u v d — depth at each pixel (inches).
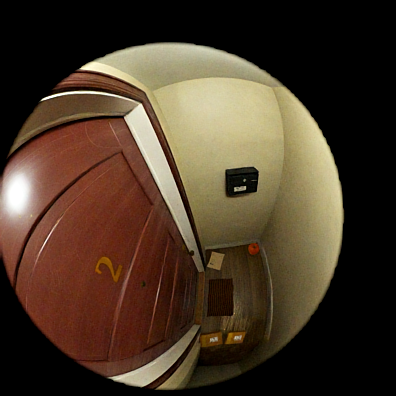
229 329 28.91
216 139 25.25
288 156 16.91
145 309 11.32
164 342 11.91
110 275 8.48
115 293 8.46
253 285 41.78
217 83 10.63
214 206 44.70
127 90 5.77
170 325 16.31
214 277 56.69
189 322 30.79
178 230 31.10
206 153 29.40
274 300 23.90
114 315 7.04
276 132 15.05
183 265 31.46
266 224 45.97
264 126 16.01
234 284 48.16
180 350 11.72
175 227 28.86
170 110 20.77
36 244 2.82
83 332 2.80
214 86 11.88
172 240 26.59
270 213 40.11
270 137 17.70
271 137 17.49
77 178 6.45
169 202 24.71
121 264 10.23
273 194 32.54
